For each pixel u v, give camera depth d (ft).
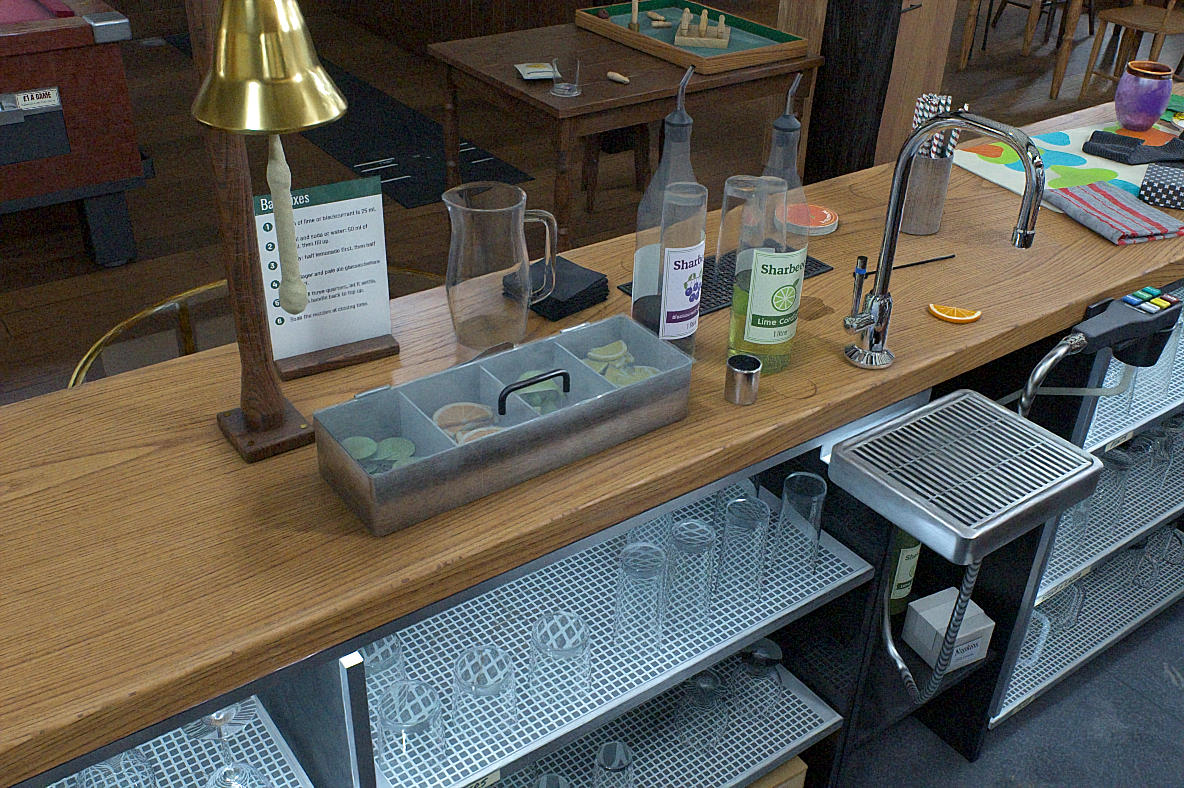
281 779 4.278
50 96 11.766
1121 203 6.181
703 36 12.813
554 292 4.964
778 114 16.053
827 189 6.368
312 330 4.535
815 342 4.879
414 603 3.592
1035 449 4.561
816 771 6.308
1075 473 4.433
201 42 3.370
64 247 13.538
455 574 3.643
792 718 5.942
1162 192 6.247
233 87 3.000
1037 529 6.437
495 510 3.831
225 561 3.571
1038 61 21.694
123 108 12.260
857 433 4.782
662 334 4.548
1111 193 6.270
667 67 12.315
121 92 12.174
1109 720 7.780
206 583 3.483
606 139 16.706
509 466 3.888
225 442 4.118
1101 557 7.142
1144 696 7.977
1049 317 5.206
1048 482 4.374
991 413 4.779
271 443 4.025
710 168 16.388
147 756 4.349
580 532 3.918
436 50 12.640
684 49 12.719
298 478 3.948
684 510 5.741
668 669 4.814
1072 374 5.956
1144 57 22.166
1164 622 8.623
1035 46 22.611
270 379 4.009
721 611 5.125
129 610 3.374
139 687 3.123
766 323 4.502
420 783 4.282
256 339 3.906
